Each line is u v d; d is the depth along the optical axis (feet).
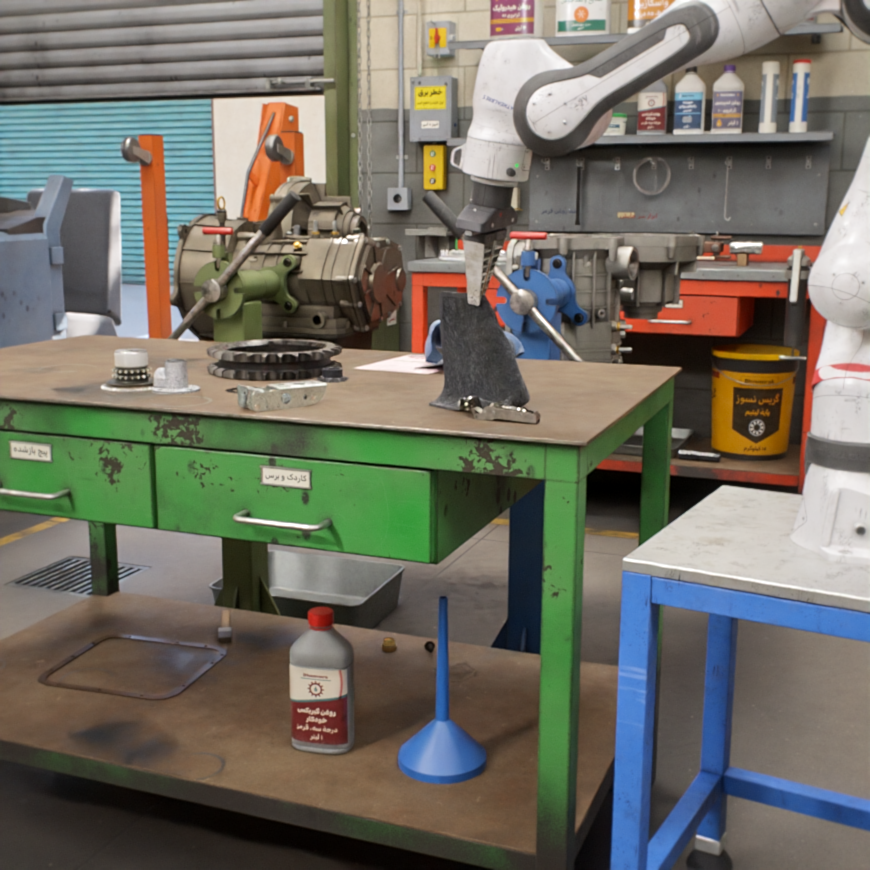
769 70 12.596
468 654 7.341
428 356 6.799
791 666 8.993
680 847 5.346
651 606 4.567
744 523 5.075
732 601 4.378
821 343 11.897
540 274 7.188
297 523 5.092
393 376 6.300
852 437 4.549
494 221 4.952
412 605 10.314
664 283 8.569
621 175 13.899
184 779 5.766
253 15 15.123
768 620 4.320
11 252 12.977
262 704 6.598
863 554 4.530
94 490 5.623
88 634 7.650
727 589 4.384
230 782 5.711
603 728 6.316
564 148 4.517
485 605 10.323
